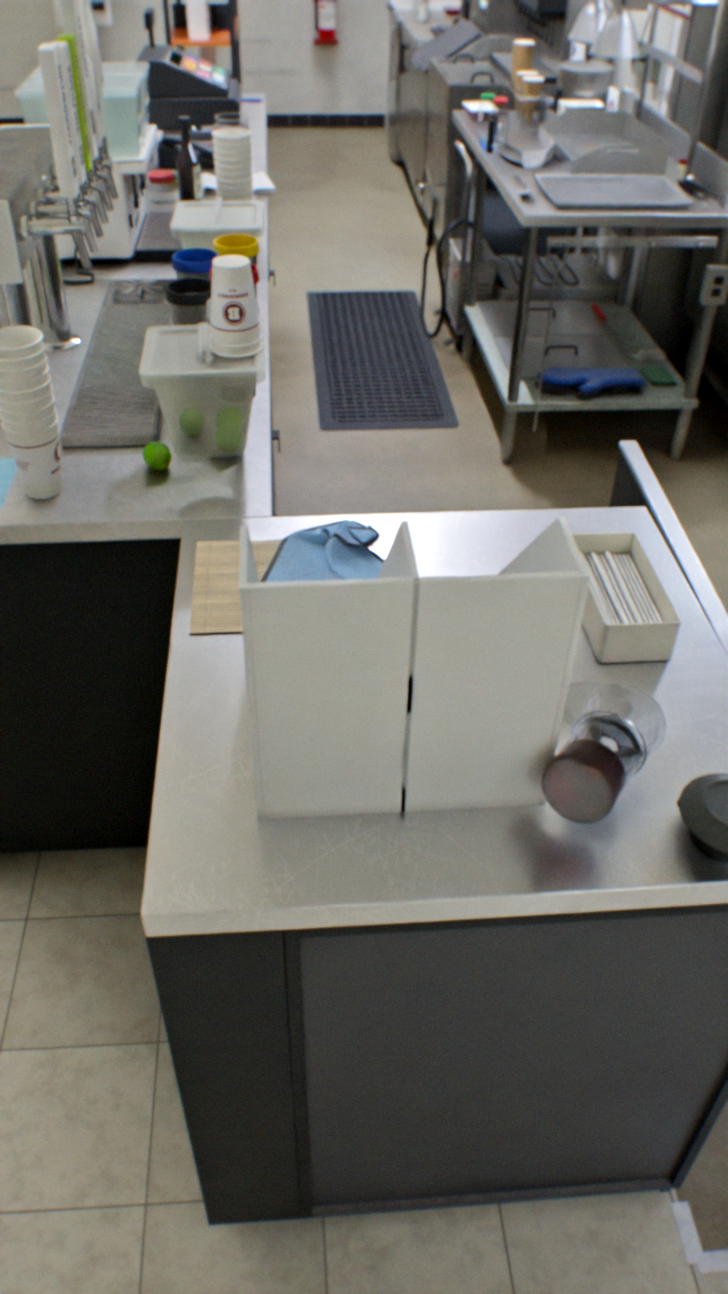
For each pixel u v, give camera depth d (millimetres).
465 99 4744
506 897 1117
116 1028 1972
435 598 1006
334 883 1126
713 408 4104
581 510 1740
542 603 1020
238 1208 1603
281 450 3777
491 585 1001
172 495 1760
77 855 2301
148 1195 1729
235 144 2546
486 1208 1721
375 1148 1525
